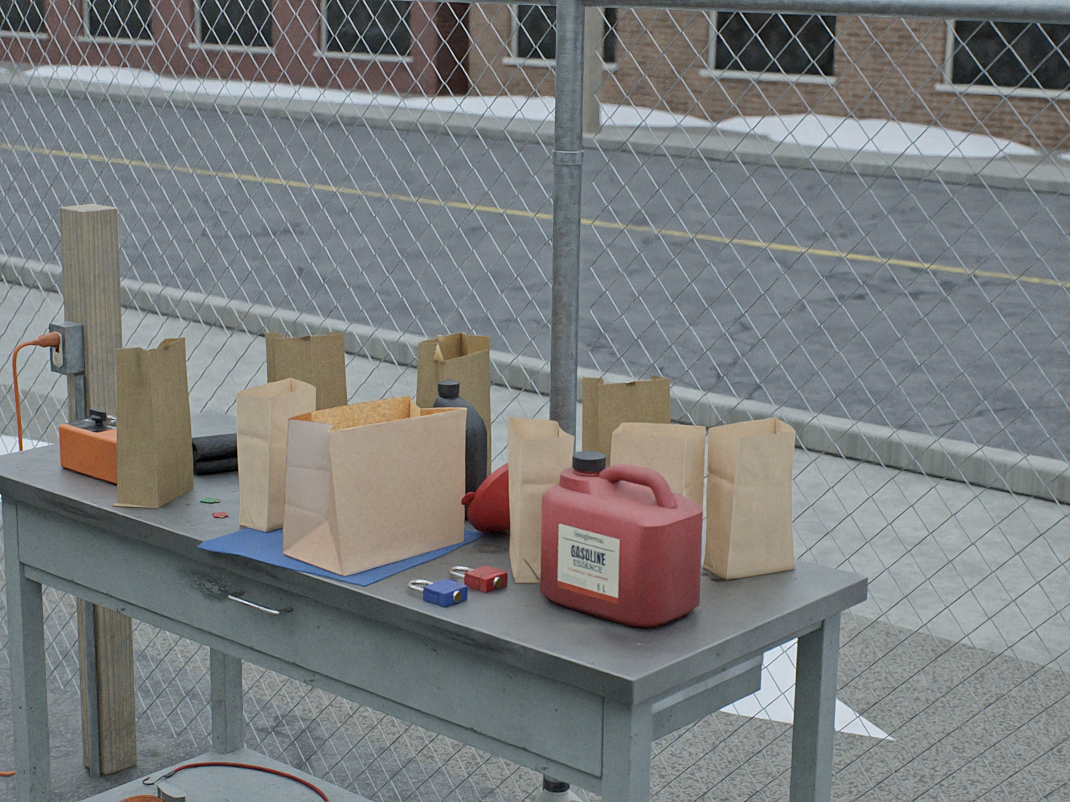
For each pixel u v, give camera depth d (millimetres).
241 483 3155
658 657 2601
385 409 3108
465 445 3184
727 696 2903
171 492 3307
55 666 4973
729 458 2895
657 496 2709
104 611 4232
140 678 4900
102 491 3362
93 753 4291
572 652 2615
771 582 2925
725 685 2893
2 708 4691
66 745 4478
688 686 2703
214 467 3477
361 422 3080
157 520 3194
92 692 4257
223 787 3880
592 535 2719
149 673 4935
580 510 2728
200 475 3475
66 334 4054
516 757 2776
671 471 2884
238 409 3125
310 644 3031
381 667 2926
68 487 3383
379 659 2926
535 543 2894
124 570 3337
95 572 3398
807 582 2928
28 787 3668
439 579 2914
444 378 3280
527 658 2643
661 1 3095
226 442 3487
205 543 3072
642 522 2667
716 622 2743
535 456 2858
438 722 2876
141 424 3248
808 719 3010
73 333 4067
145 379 3221
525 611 2777
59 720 4623
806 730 3016
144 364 3215
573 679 2592
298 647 3052
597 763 2656
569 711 2676
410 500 3001
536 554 2897
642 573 2679
